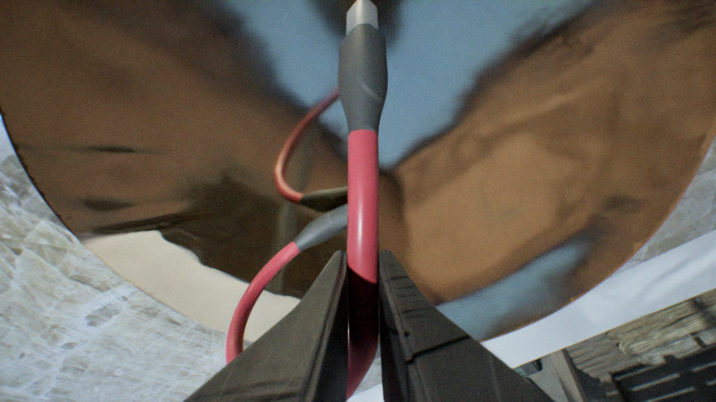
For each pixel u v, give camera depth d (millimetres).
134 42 134
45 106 142
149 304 252
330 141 169
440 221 203
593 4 128
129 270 208
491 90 154
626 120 158
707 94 143
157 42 135
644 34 133
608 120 159
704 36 130
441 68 147
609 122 160
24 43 125
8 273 228
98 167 166
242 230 205
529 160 177
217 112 158
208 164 175
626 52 139
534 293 231
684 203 199
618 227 194
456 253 220
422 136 167
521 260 220
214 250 213
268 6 130
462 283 236
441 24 136
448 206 196
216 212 195
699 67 137
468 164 178
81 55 133
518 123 164
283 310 249
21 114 142
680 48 134
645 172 172
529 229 206
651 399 1347
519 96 155
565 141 169
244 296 168
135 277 212
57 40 127
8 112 140
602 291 252
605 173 177
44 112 144
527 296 233
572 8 130
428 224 204
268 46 140
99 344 285
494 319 247
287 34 138
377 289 81
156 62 140
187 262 216
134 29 130
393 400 61
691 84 142
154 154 168
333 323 57
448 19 135
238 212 196
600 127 162
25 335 275
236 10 131
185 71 144
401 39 140
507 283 231
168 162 172
